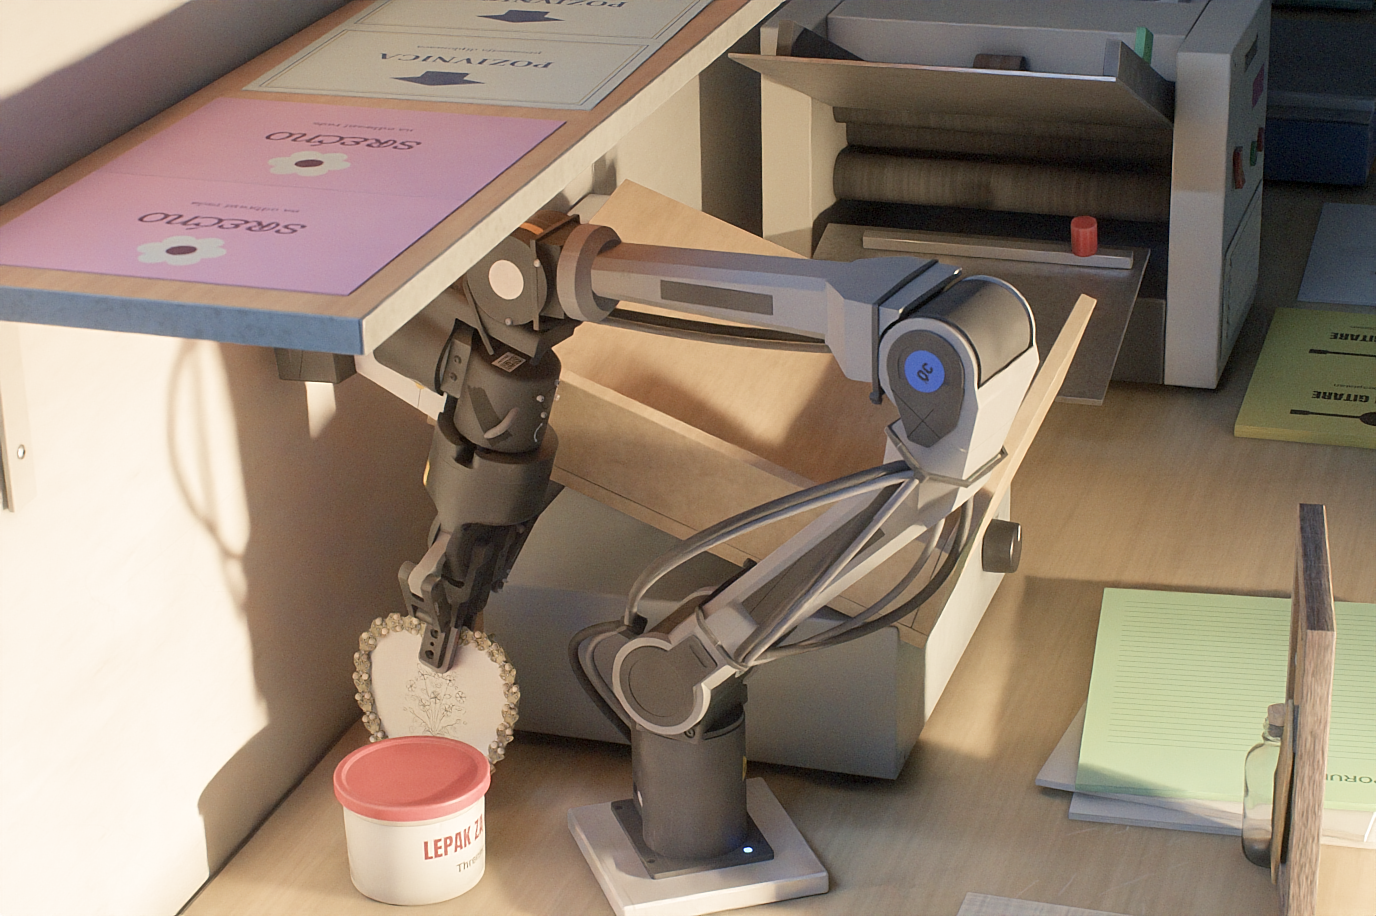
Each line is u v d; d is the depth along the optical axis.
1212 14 2.577
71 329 1.627
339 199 1.533
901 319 1.660
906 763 1.974
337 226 1.491
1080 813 1.898
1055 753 1.961
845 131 2.702
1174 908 1.799
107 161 1.606
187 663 1.801
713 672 1.756
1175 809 1.900
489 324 1.777
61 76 1.591
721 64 2.725
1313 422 2.485
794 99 2.584
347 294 1.396
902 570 1.866
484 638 1.886
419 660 1.902
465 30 1.848
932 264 1.675
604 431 1.894
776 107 2.592
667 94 1.760
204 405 1.790
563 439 1.909
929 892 1.822
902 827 1.896
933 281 1.652
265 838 1.900
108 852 1.727
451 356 1.800
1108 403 2.562
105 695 1.705
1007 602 2.200
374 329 1.379
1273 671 2.053
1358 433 2.460
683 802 1.813
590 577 1.967
